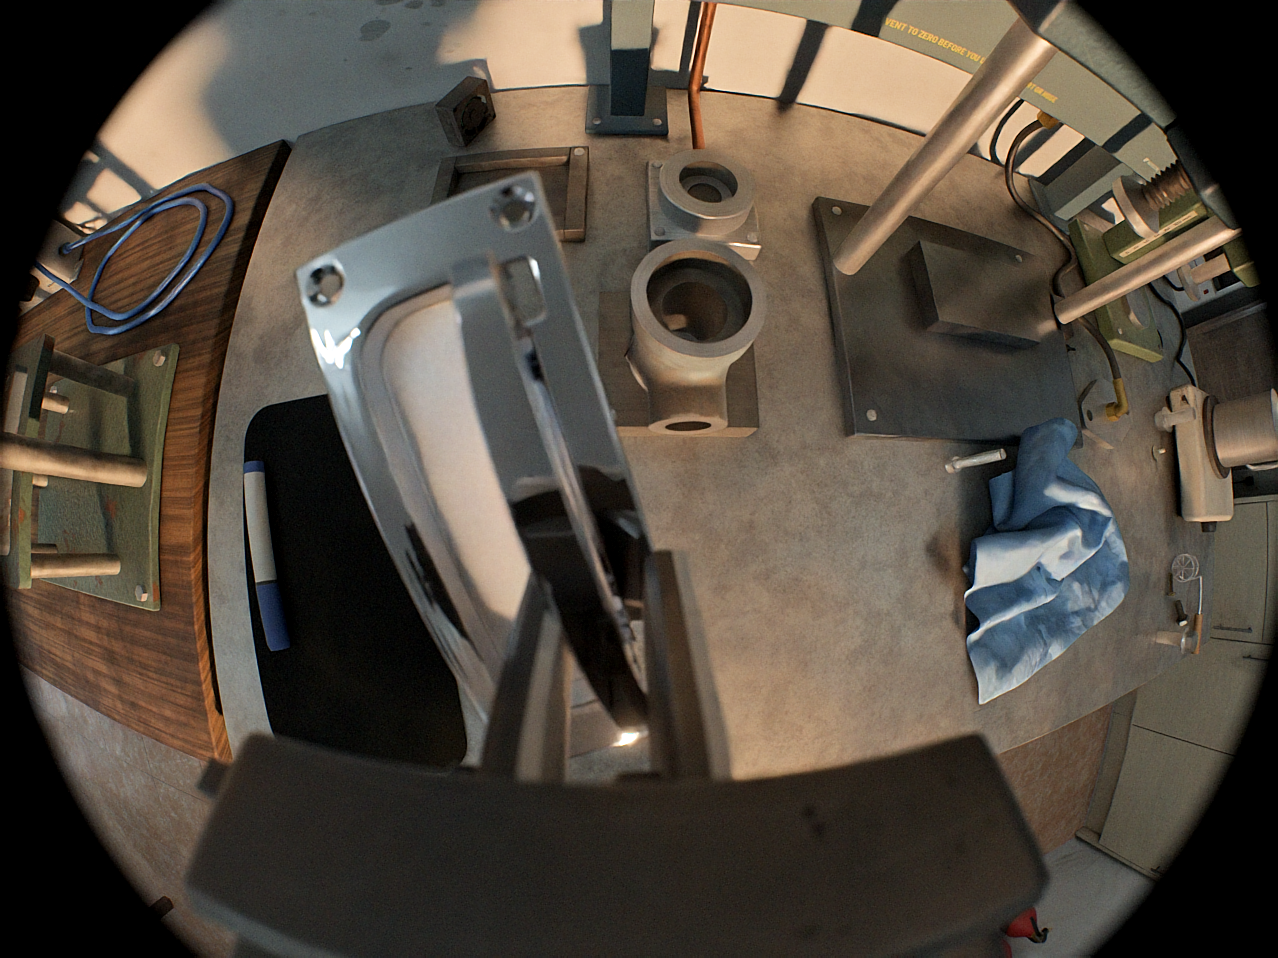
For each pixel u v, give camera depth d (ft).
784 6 0.607
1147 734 3.070
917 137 1.117
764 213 1.033
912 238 1.009
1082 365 1.076
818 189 1.054
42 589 0.766
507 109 1.028
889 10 0.556
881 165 1.085
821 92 1.042
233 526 0.877
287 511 0.883
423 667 0.874
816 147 1.073
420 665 0.874
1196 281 0.720
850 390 0.954
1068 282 1.110
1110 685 0.982
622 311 0.890
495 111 1.025
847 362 0.959
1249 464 0.825
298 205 0.965
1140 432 1.080
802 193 1.049
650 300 0.686
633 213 1.010
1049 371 1.007
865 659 0.943
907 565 0.969
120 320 0.892
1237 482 2.844
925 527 0.980
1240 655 1.993
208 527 0.870
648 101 1.033
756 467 0.967
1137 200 0.394
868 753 0.921
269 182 0.994
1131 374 1.102
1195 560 1.065
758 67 0.977
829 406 0.991
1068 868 3.165
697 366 0.662
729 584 0.941
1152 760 2.857
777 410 0.982
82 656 0.771
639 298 0.630
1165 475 1.078
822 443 0.982
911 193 0.662
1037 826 3.680
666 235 0.938
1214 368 2.408
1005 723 0.948
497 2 0.726
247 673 0.844
